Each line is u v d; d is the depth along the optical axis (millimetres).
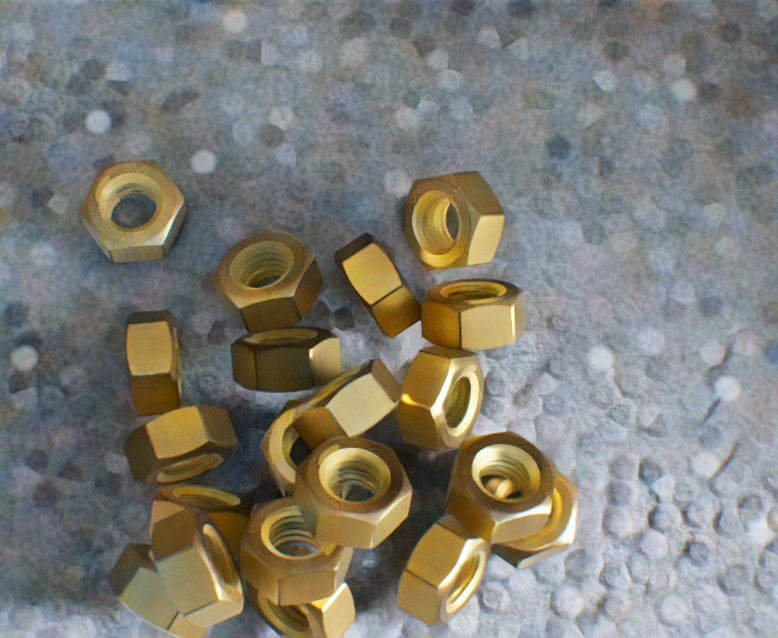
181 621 452
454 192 482
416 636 470
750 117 512
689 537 477
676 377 490
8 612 471
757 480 482
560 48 518
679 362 491
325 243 501
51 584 474
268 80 515
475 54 518
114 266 499
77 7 522
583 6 522
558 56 517
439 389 464
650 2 522
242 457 483
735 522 479
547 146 509
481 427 486
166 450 461
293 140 510
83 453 484
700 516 479
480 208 480
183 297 496
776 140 510
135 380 468
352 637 470
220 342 493
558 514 468
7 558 476
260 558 441
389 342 493
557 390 489
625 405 488
